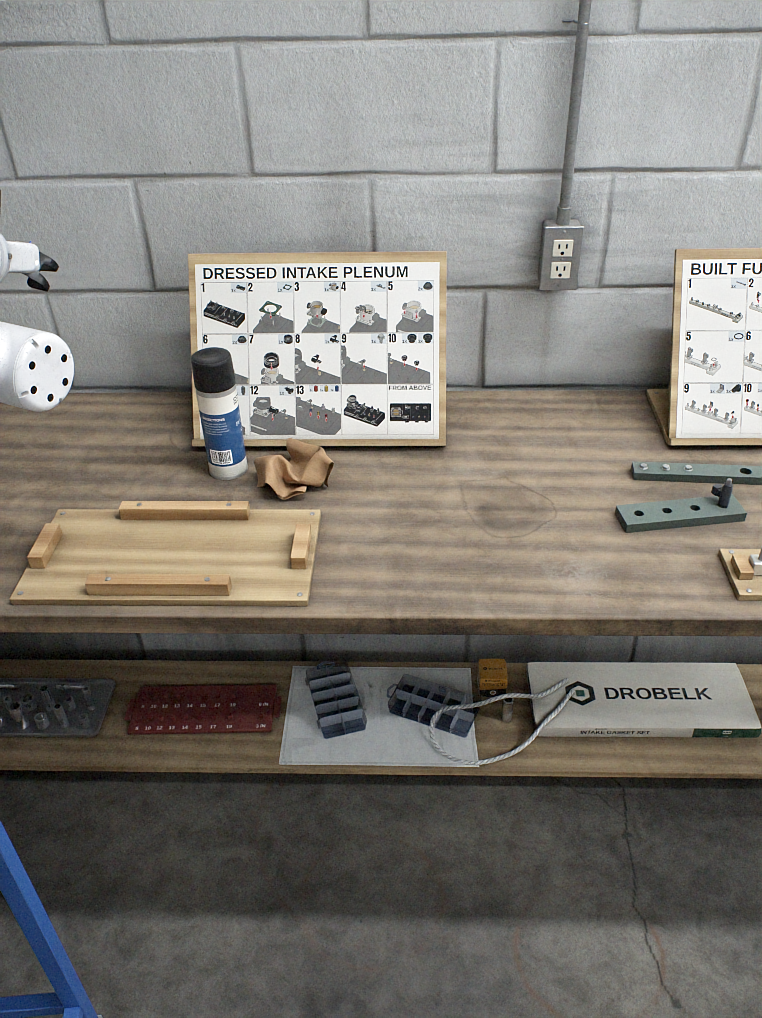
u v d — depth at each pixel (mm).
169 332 1654
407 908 1774
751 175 1451
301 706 1958
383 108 1404
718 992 1632
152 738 1897
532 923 1744
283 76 1380
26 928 1285
